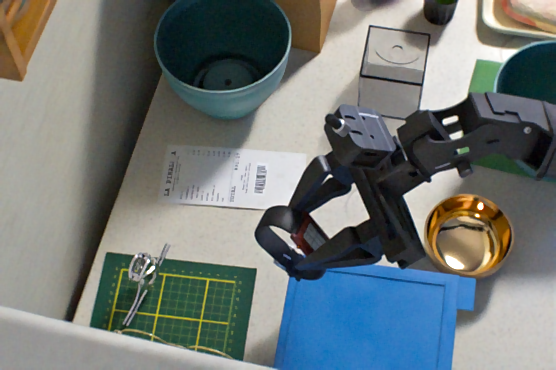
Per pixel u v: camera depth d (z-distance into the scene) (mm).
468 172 831
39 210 988
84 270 1164
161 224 1131
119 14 1115
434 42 1254
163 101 1219
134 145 1272
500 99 844
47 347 229
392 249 833
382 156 797
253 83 1210
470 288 993
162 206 1143
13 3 668
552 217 1120
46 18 719
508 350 1040
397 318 979
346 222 1125
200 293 1083
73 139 1047
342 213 1131
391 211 834
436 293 991
